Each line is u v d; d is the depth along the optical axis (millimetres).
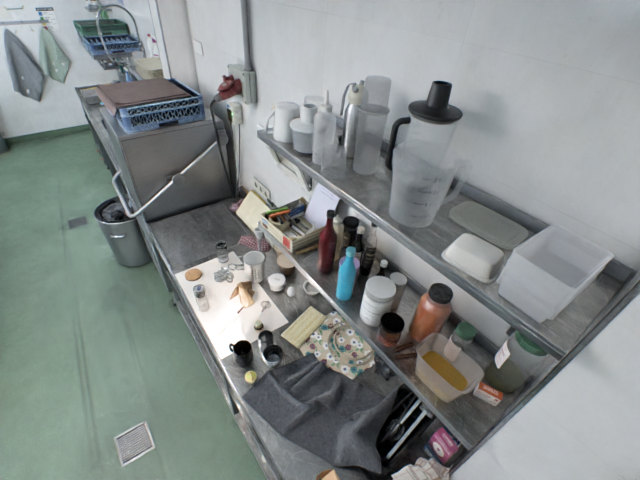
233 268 2007
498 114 867
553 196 827
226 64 2070
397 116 1139
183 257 2052
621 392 595
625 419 605
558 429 730
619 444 629
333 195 1543
